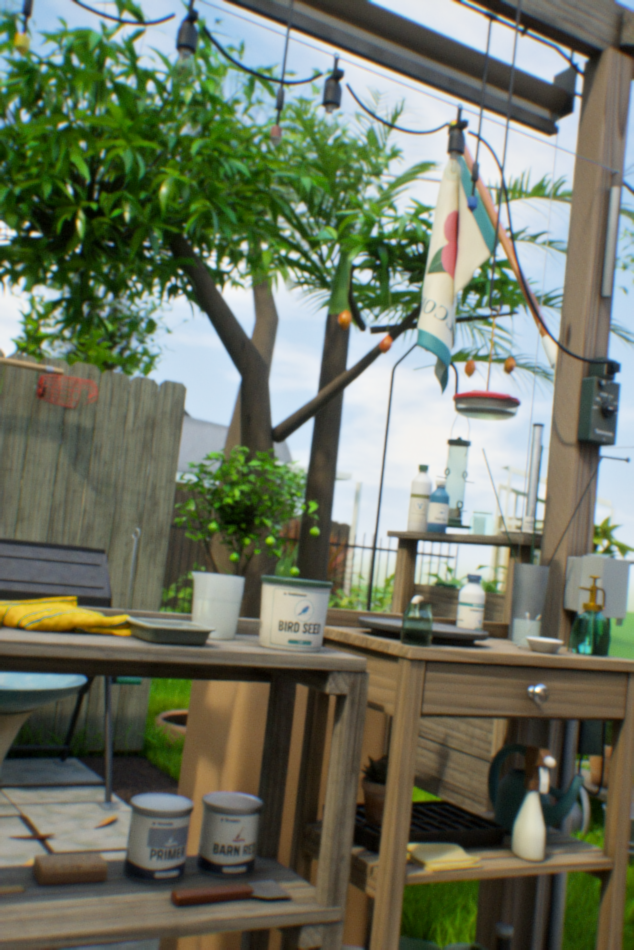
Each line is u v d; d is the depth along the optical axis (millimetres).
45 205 6252
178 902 1510
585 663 1805
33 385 4316
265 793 1815
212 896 1540
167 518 4610
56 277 5897
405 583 2738
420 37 2151
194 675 1791
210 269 6507
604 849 1864
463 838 1798
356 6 2067
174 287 6479
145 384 4575
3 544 3664
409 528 2749
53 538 4341
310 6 2043
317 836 1800
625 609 2101
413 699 1618
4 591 3505
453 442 2993
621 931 1839
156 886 1593
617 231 2282
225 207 5785
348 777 1607
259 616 6171
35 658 1649
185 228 5826
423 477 2759
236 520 5164
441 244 2795
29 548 3706
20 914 1418
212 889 1553
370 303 7959
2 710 1946
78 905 1477
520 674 1737
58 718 4329
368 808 1807
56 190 5787
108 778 3640
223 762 2185
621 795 1849
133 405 4543
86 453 4426
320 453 6996
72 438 4396
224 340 6220
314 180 6081
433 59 2200
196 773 2308
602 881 1857
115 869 1653
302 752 1884
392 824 1593
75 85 5871
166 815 1612
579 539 2194
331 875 1586
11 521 4252
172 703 5459
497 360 6743
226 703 2227
